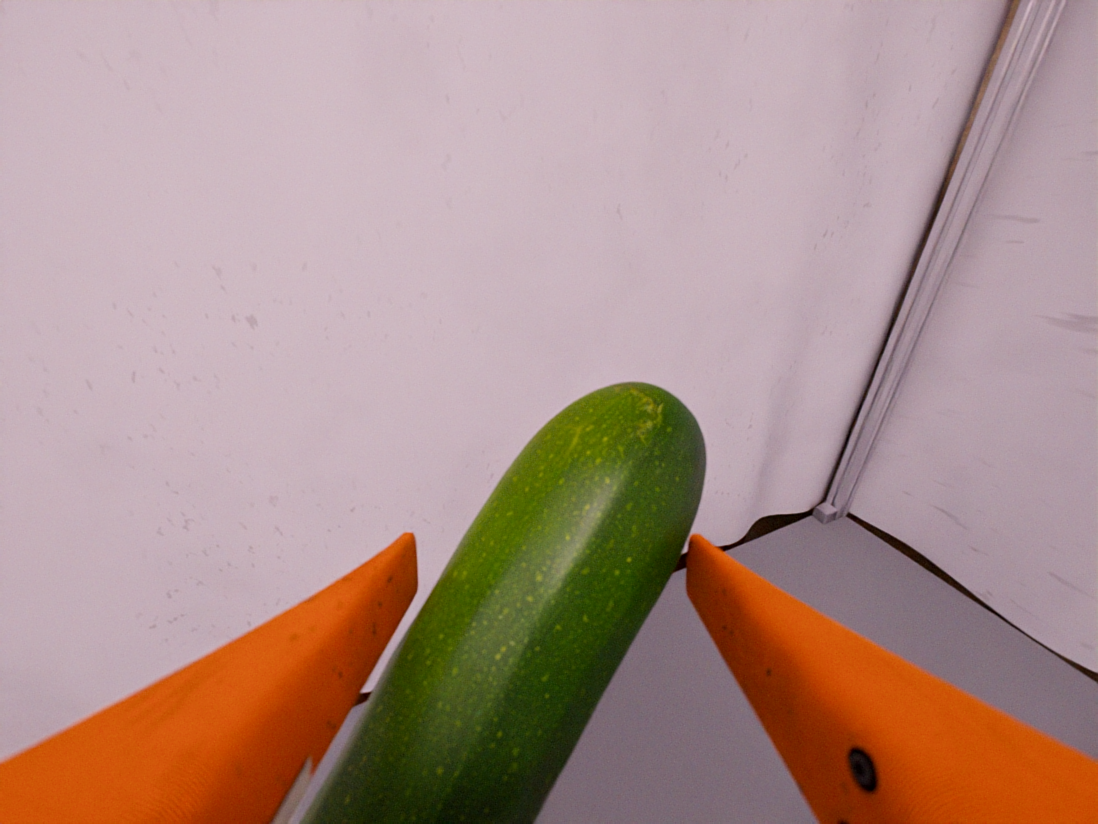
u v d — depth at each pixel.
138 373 0.206
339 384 0.247
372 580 0.079
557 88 0.216
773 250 0.316
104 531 0.243
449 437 0.292
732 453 0.418
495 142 0.217
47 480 0.221
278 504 0.263
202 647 0.305
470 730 0.072
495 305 0.260
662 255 0.289
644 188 0.260
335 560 0.295
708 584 0.088
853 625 0.400
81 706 0.275
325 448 0.258
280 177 0.195
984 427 0.386
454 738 0.072
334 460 0.264
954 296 0.378
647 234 0.275
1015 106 0.307
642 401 0.104
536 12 0.198
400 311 0.241
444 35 0.191
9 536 0.221
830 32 0.254
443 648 0.079
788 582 0.445
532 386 0.300
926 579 0.438
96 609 0.257
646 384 0.112
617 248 0.270
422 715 0.074
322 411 0.248
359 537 0.295
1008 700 0.337
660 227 0.279
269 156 0.191
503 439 0.312
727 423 0.396
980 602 0.613
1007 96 0.302
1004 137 0.316
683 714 0.343
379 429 0.269
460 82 0.201
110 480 0.230
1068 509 0.342
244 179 0.190
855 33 0.262
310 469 0.259
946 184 0.542
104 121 0.164
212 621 0.297
